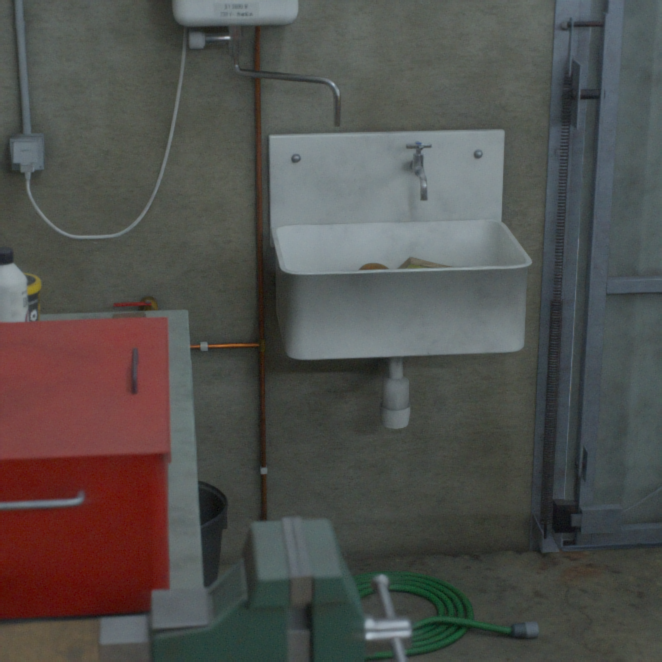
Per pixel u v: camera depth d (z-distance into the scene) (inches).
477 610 141.56
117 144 134.85
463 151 137.44
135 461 70.76
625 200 141.54
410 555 151.12
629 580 146.73
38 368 80.09
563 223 139.09
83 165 135.16
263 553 62.58
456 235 139.84
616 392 147.83
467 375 145.43
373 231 138.92
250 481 146.76
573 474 150.26
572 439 149.00
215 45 132.89
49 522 71.33
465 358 144.84
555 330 141.73
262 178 137.16
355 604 62.56
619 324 145.54
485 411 146.84
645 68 137.58
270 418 144.84
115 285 139.04
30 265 137.63
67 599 72.73
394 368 135.74
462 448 147.88
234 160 136.37
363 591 143.47
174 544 80.82
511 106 137.31
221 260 139.27
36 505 69.85
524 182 139.75
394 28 133.97
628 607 142.11
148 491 71.32
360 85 135.31
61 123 133.75
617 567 149.05
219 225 138.18
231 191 137.27
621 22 134.50
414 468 148.06
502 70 136.15
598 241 140.95
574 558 150.69
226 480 146.47
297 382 143.92
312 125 136.05
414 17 133.83
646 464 150.71
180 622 62.27
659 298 145.08
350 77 134.99
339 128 136.38
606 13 132.93
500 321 128.70
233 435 145.03
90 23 131.21
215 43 129.77
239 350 142.29
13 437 72.05
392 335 128.14
